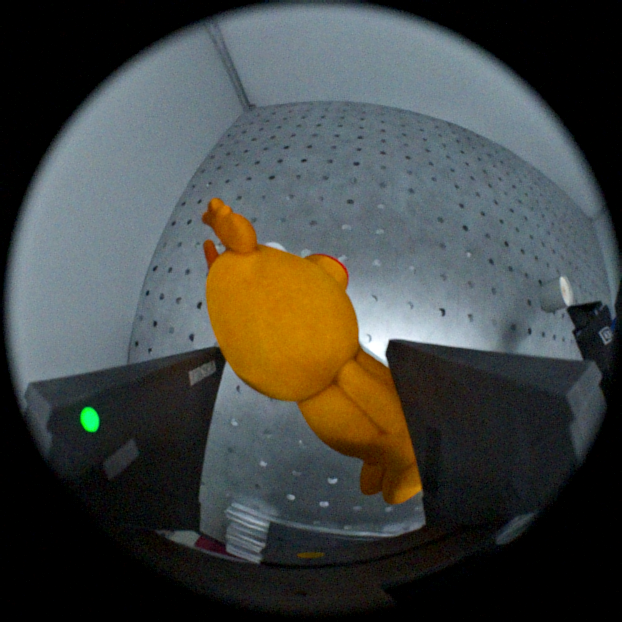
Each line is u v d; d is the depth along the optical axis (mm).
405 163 324
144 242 320
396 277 280
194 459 56
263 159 367
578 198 209
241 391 286
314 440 248
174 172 332
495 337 240
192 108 274
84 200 149
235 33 135
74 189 119
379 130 355
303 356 76
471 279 264
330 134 365
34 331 88
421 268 278
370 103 392
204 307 308
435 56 148
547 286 212
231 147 400
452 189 301
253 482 240
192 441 59
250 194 346
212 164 392
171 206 364
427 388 61
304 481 234
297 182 338
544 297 220
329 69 293
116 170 189
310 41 194
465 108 274
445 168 313
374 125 362
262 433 257
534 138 195
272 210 330
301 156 355
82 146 88
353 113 383
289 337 74
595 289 184
